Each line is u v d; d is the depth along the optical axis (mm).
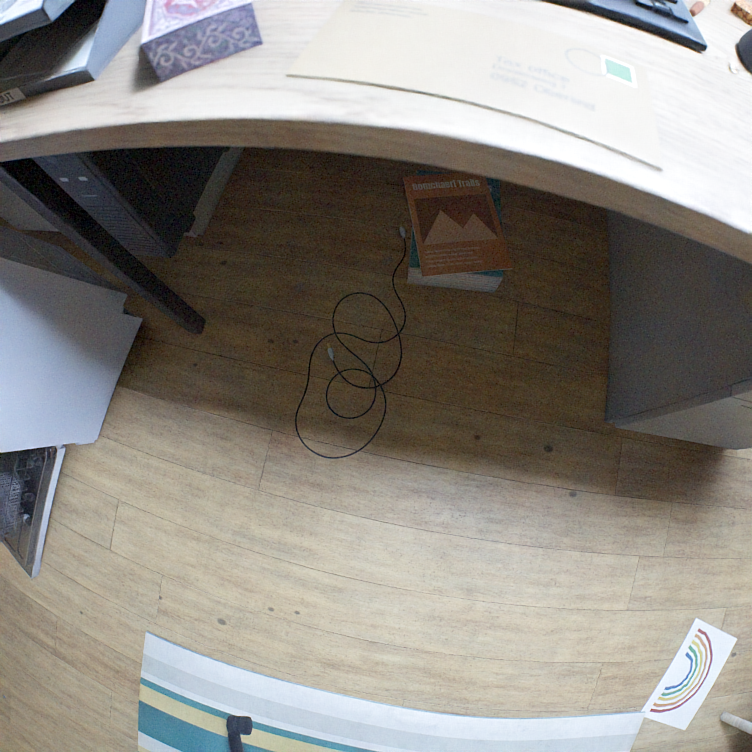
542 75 196
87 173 365
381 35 210
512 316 938
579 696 689
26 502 763
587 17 223
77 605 782
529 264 972
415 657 747
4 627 752
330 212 1032
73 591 792
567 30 216
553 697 695
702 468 815
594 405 875
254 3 236
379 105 193
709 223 178
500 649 741
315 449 878
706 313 534
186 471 873
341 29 214
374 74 198
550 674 713
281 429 892
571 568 781
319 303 965
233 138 216
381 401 900
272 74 206
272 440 886
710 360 510
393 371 916
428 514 832
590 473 835
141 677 725
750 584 715
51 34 255
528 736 663
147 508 852
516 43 206
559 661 721
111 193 407
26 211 902
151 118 203
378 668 743
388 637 763
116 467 879
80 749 654
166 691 719
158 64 199
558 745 647
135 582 803
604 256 973
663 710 646
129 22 228
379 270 981
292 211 1039
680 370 592
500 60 200
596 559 782
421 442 873
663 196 176
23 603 777
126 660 745
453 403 892
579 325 926
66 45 241
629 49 211
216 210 1055
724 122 192
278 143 216
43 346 626
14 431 618
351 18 218
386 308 951
